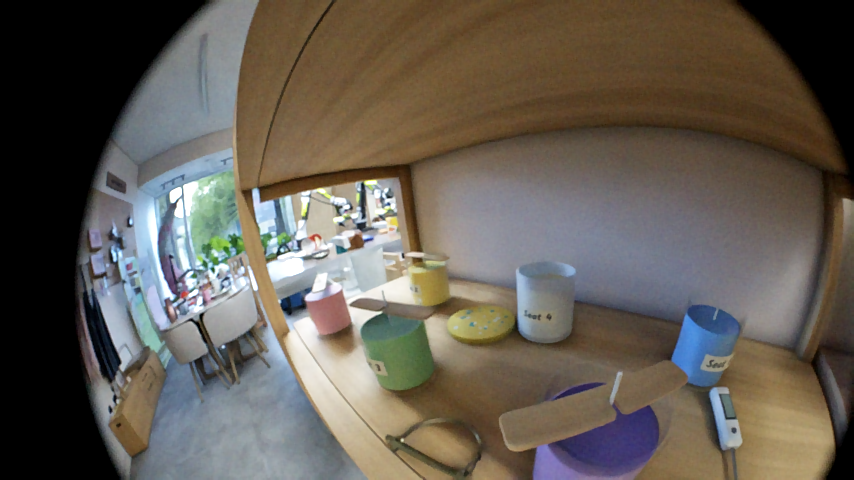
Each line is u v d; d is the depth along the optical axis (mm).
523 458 162
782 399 95
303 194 1342
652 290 309
